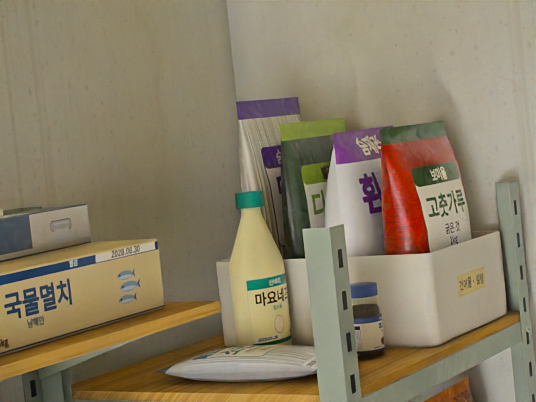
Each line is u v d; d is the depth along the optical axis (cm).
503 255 214.3
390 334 191.4
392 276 190.3
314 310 163.2
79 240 167.0
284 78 237.1
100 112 209.8
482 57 218.2
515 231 210.1
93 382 188.8
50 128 199.8
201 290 229.9
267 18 237.6
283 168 201.7
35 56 197.9
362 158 200.5
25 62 196.0
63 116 202.4
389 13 225.7
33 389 182.7
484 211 220.7
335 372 162.6
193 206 229.3
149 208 218.9
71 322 150.4
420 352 186.0
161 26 224.6
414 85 224.7
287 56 236.4
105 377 191.8
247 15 239.6
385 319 191.5
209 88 235.4
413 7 223.4
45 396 184.0
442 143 205.5
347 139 200.3
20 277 143.7
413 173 194.0
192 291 227.6
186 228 227.2
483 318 201.6
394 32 225.6
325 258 161.7
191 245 228.2
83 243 167.9
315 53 233.5
